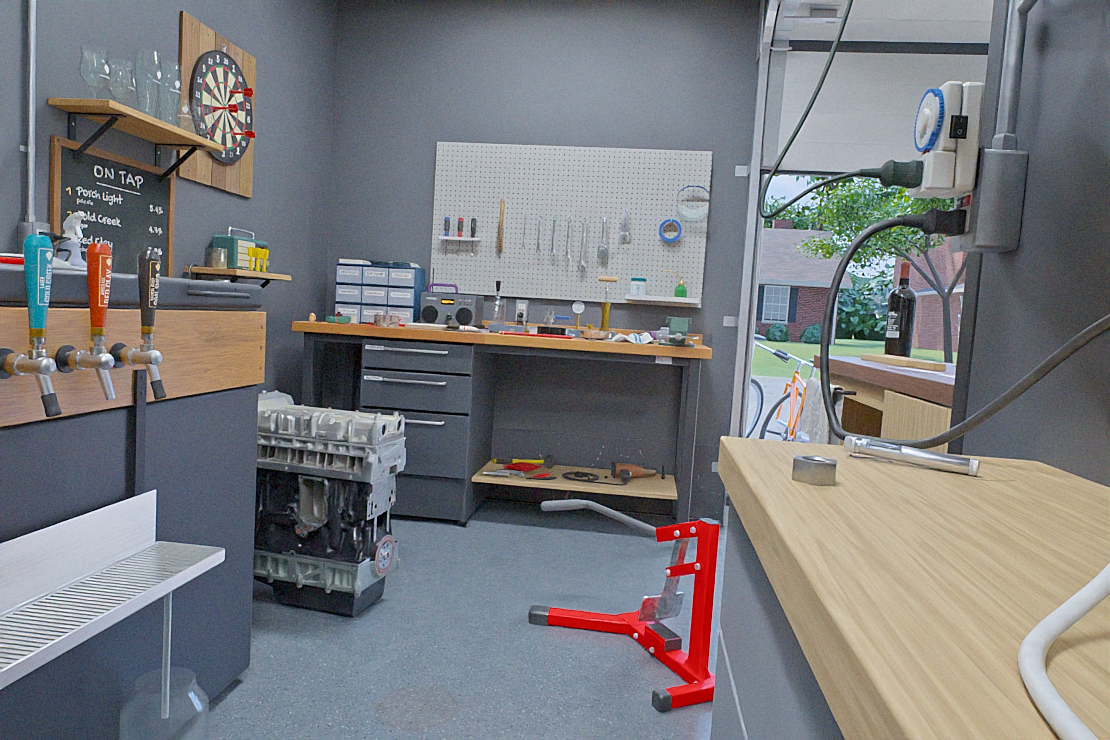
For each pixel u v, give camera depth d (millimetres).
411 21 3873
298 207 3644
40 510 1232
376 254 3981
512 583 2778
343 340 3450
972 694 237
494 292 3893
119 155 2383
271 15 3269
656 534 2263
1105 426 616
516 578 2832
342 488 2362
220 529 1776
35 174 2085
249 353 1839
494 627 2384
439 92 3881
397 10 3878
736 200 3736
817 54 3545
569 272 3838
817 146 3597
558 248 3837
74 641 1101
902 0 3216
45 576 1228
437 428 3393
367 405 3426
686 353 3216
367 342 3405
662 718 1902
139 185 2497
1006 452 778
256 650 2131
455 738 1758
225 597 1820
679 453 3777
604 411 3889
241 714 1803
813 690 367
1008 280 800
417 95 3896
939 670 253
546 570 2941
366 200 3968
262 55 3219
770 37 3478
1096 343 636
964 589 336
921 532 428
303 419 2382
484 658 2169
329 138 3933
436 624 2380
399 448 2464
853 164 3587
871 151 3570
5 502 1162
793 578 374
